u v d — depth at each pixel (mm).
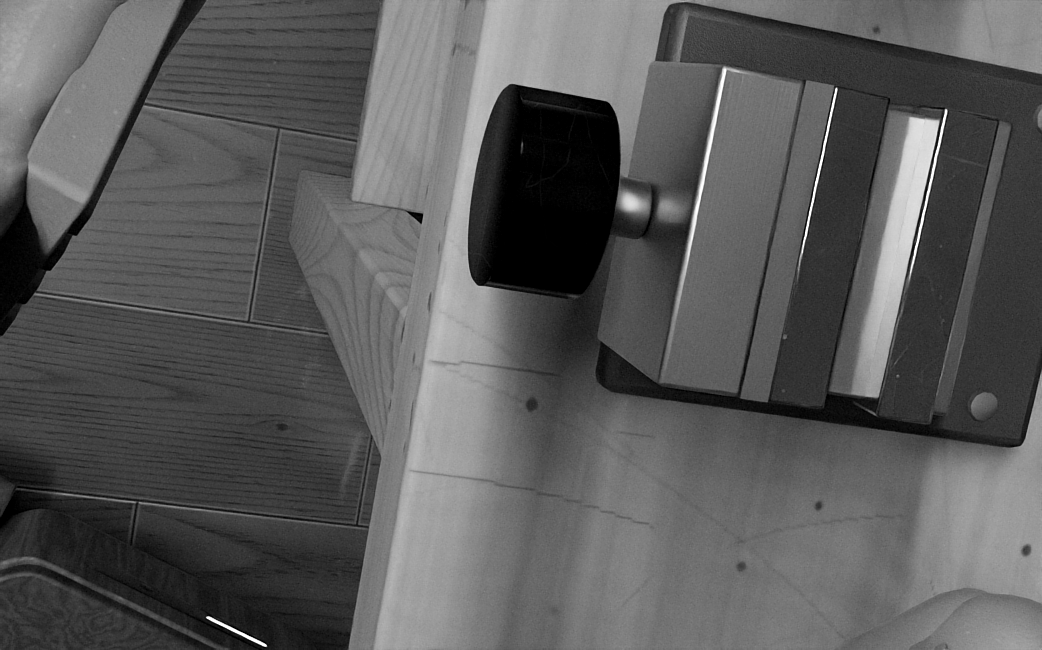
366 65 1201
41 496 1212
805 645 378
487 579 359
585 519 361
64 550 1069
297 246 1118
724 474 366
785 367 281
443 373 347
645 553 365
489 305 347
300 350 1232
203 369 1219
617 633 368
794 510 371
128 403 1212
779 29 336
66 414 1204
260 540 1254
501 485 355
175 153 1184
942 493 378
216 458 1234
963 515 381
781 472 369
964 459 378
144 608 1053
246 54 1181
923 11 355
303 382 1237
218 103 1184
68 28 118
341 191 1066
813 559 375
